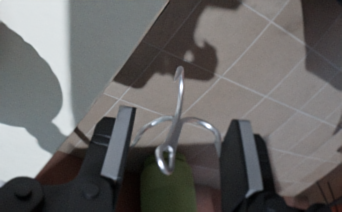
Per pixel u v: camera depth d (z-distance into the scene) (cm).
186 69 125.5
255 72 124.5
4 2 26.2
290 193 198.5
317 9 105.9
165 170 8.6
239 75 125.8
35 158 38.7
